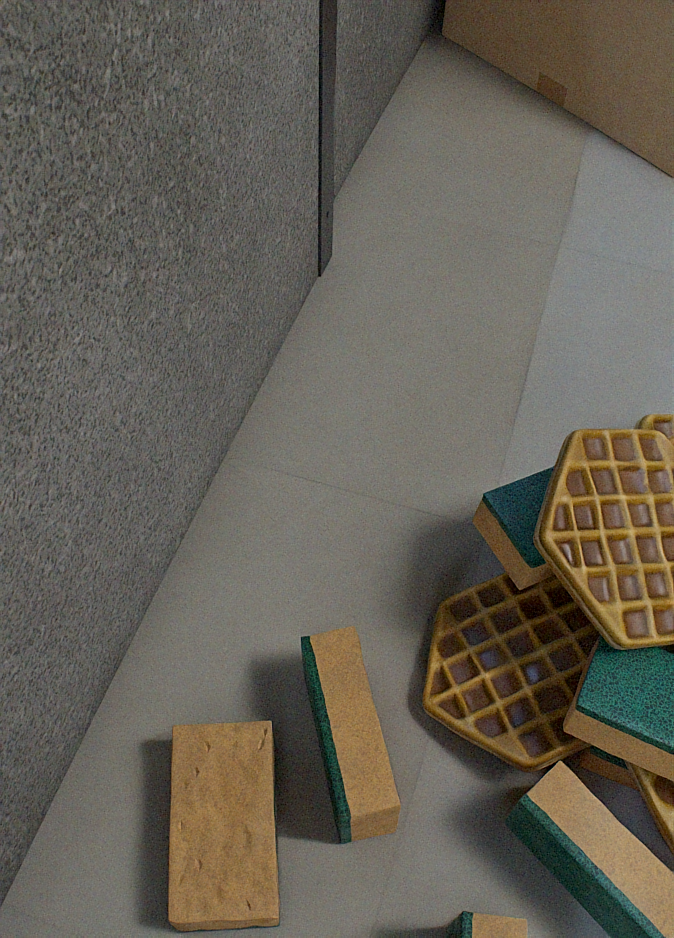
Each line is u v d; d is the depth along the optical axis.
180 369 0.704
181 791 0.641
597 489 0.671
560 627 0.730
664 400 0.948
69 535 0.587
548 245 1.101
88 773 0.691
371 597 0.795
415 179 1.178
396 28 1.210
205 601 0.788
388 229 1.111
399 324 1.007
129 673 0.744
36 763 0.627
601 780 0.698
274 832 0.625
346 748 0.631
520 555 0.717
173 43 0.534
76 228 0.488
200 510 0.847
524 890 0.645
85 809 0.674
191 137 0.600
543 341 0.997
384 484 0.871
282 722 0.722
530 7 1.251
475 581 0.807
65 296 0.498
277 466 0.881
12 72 0.391
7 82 0.389
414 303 1.029
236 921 0.591
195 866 0.609
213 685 0.740
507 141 1.242
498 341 0.995
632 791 0.692
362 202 1.144
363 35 1.056
